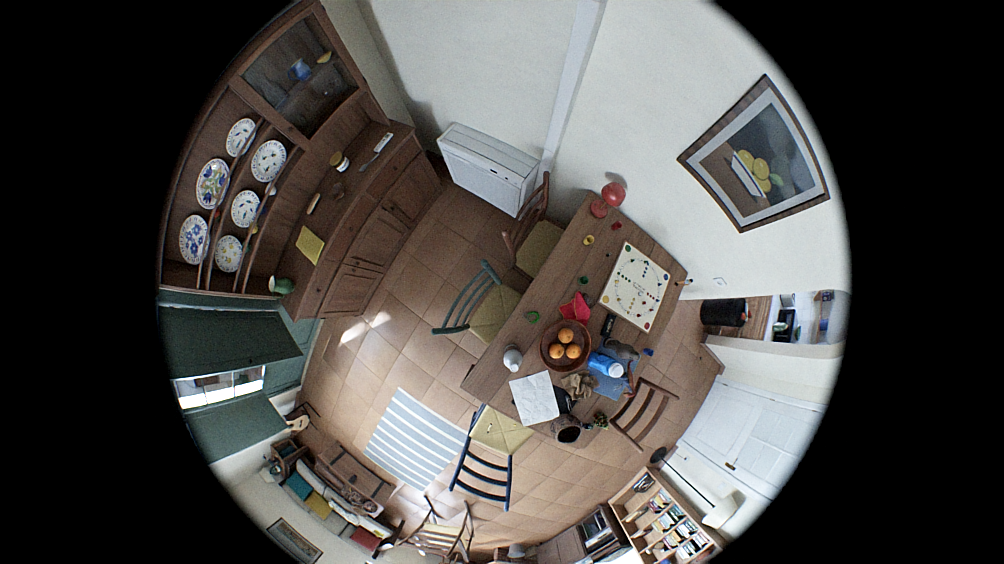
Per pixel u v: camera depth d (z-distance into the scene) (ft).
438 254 6.182
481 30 1.508
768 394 2.405
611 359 2.926
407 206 5.117
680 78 0.931
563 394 3.380
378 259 5.275
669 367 5.752
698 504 1.980
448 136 3.999
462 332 5.968
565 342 3.277
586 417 3.335
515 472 5.471
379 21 1.320
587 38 1.035
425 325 5.992
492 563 3.636
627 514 4.101
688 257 3.261
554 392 3.387
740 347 3.745
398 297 6.075
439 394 5.789
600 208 3.619
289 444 4.775
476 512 5.215
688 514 1.741
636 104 1.630
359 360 5.887
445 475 5.455
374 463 5.452
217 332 1.379
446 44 1.898
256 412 2.571
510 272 6.114
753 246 1.687
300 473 3.884
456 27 1.515
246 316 2.517
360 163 3.450
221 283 1.476
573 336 3.465
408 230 5.841
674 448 5.228
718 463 2.724
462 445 5.589
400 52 2.213
